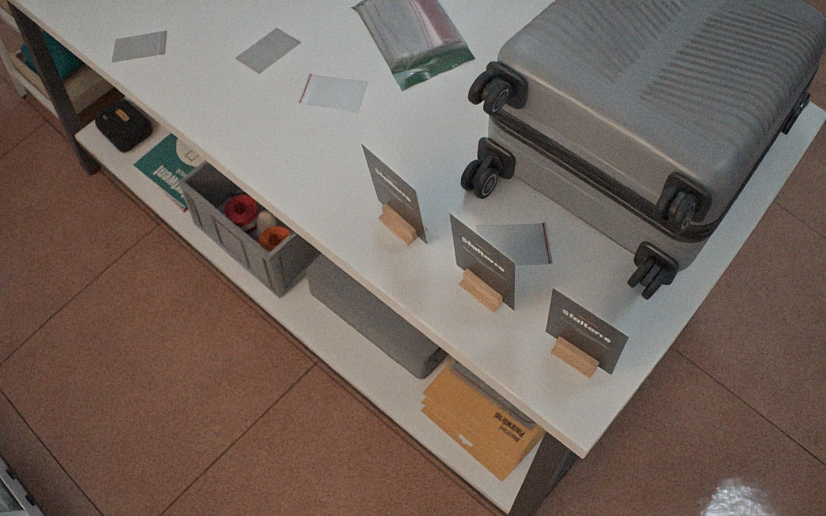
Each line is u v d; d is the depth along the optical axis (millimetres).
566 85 981
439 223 1148
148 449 1754
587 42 1022
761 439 1755
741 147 933
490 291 1065
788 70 1004
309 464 1740
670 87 980
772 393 1814
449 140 1227
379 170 1050
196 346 1887
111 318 1925
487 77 984
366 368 1660
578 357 1020
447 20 1362
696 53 1011
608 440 1764
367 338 1690
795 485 1694
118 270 1996
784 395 1810
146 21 1385
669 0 1072
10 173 2169
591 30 1034
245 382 1840
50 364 1859
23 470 1719
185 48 1343
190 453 1751
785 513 1661
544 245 1129
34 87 2168
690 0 1072
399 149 1218
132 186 1907
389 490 1711
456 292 1091
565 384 1021
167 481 1716
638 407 1803
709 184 916
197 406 1809
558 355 1037
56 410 1798
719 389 1822
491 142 1136
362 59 1320
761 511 1666
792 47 1026
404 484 1718
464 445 1573
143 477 1720
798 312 1926
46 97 2323
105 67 1325
